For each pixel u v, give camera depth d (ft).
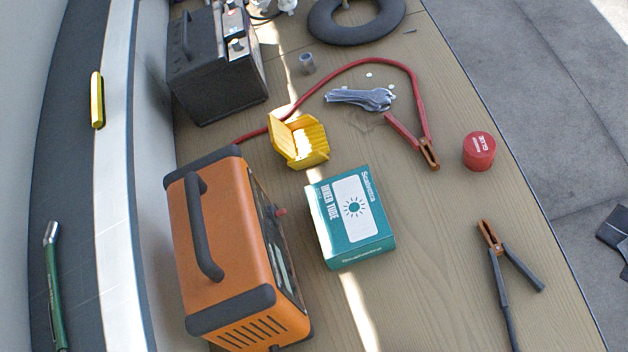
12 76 1.127
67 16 1.524
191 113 2.937
